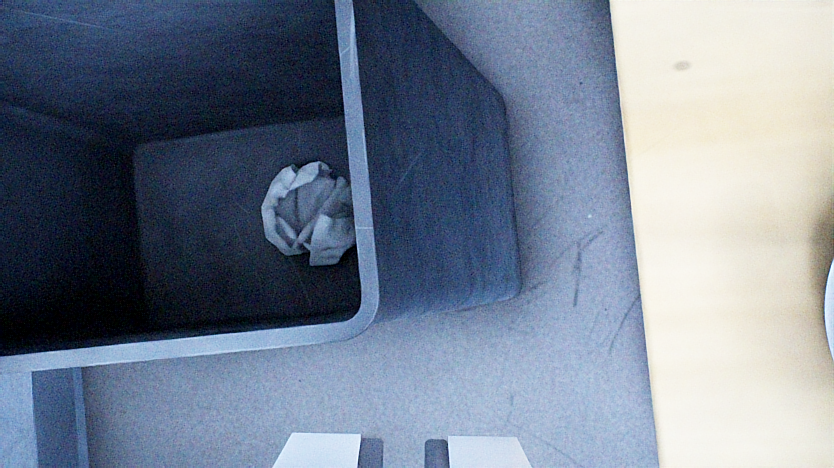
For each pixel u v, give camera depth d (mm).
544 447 1434
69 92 1304
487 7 1472
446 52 1174
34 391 1498
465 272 1149
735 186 512
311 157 1515
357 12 893
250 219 1533
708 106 516
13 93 1290
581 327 1428
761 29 511
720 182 513
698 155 516
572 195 1437
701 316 513
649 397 1405
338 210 1489
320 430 1505
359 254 847
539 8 1456
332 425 1501
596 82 1435
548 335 1438
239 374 1535
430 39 1114
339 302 1499
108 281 1493
